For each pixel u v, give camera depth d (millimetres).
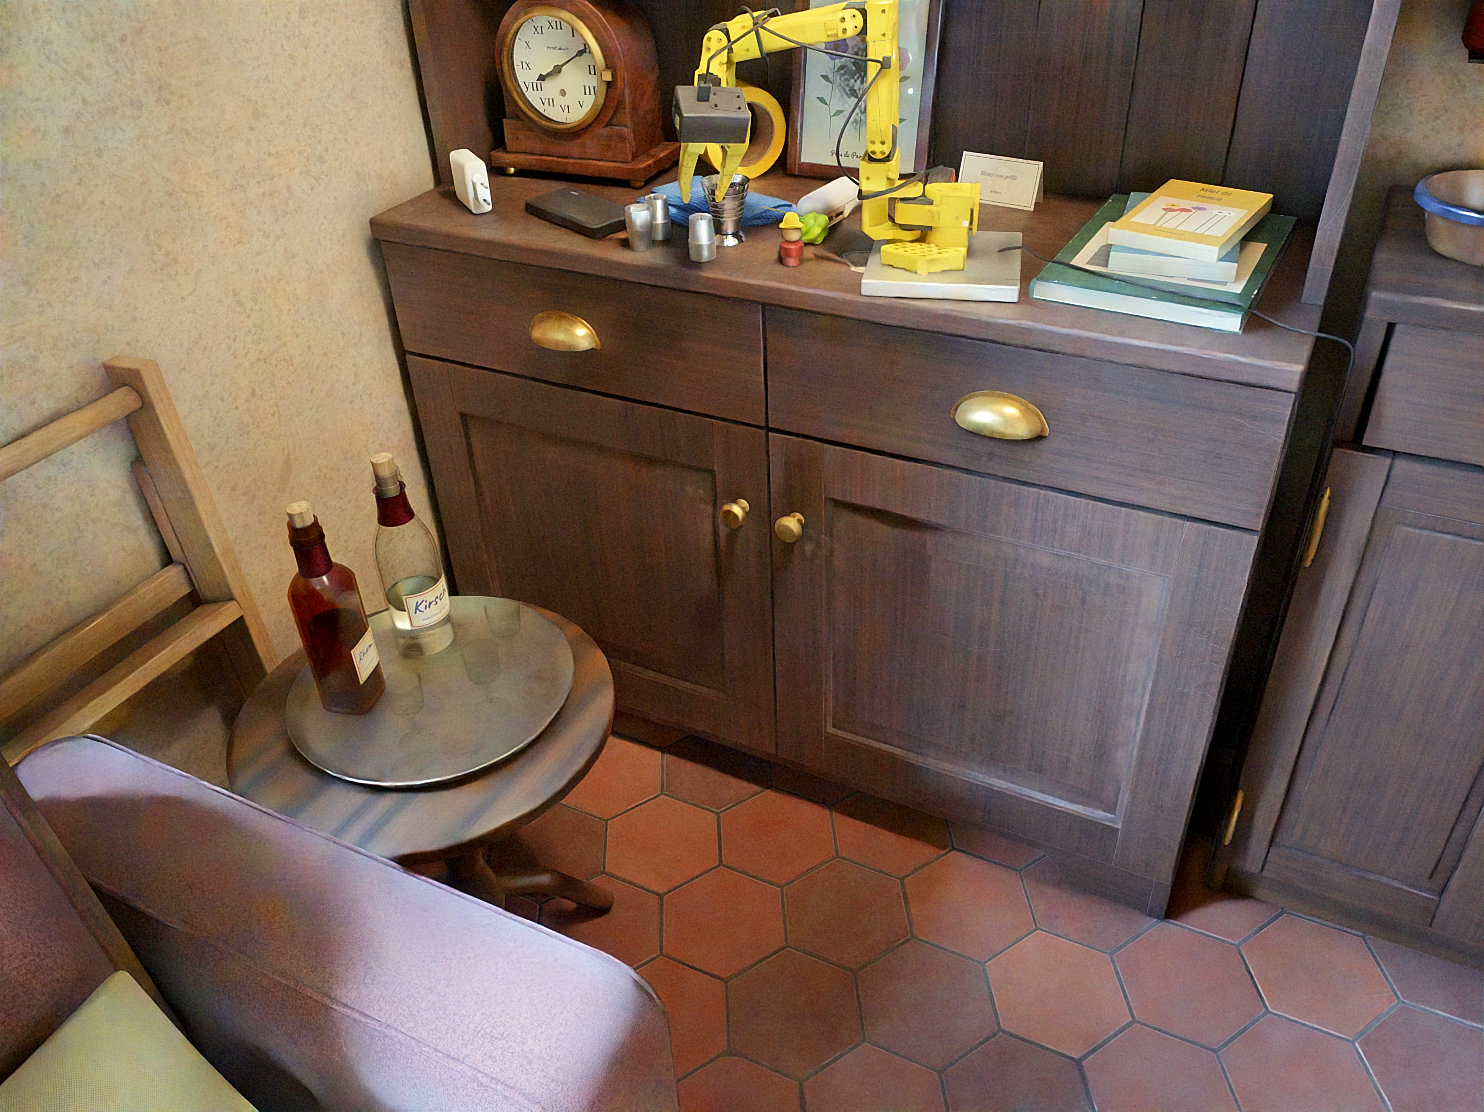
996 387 1201
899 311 1193
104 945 821
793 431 1348
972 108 1436
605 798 1733
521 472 1595
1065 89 1375
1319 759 1355
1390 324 1163
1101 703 1356
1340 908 1491
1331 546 1210
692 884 1598
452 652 1305
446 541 1790
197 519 1265
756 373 1328
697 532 1508
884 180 1186
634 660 1707
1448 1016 1401
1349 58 1232
